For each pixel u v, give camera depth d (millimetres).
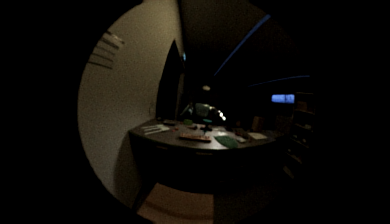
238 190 495
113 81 220
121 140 324
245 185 550
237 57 1703
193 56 2218
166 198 210
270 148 579
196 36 1206
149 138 432
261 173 670
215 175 505
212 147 477
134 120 509
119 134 312
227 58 1866
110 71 167
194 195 290
